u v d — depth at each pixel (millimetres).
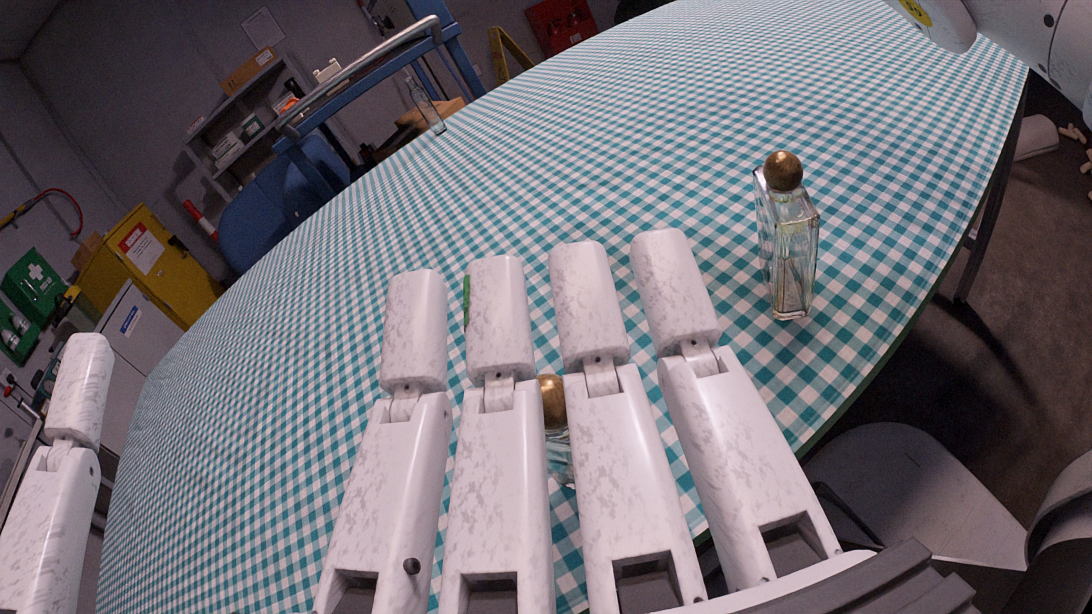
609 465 58
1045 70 65
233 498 278
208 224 2214
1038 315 514
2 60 738
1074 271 467
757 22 500
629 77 503
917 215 188
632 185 330
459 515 54
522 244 337
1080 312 415
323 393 319
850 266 194
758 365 186
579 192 355
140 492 364
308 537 223
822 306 188
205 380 464
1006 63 214
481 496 57
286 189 1600
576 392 73
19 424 681
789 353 182
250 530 245
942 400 599
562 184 376
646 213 299
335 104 766
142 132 1871
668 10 713
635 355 223
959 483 276
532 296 290
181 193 2252
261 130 2197
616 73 533
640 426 63
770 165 154
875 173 225
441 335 91
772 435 56
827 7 466
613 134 405
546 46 2814
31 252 964
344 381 317
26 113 1029
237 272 1997
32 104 1084
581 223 323
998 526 209
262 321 486
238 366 436
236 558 230
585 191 352
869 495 338
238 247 1970
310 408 313
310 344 383
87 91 1440
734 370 69
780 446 54
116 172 1874
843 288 188
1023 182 707
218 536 253
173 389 517
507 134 526
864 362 159
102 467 868
